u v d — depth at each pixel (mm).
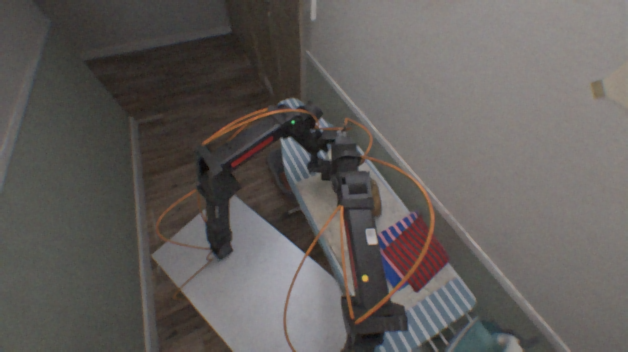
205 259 812
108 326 1049
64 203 1068
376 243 410
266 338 690
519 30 444
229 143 538
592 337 515
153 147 2125
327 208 875
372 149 1065
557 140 450
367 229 420
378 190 859
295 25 1364
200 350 1306
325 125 1126
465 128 614
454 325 967
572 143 431
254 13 2067
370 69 881
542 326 606
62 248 970
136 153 2007
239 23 2779
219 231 681
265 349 675
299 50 1390
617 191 400
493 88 520
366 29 824
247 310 729
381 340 433
